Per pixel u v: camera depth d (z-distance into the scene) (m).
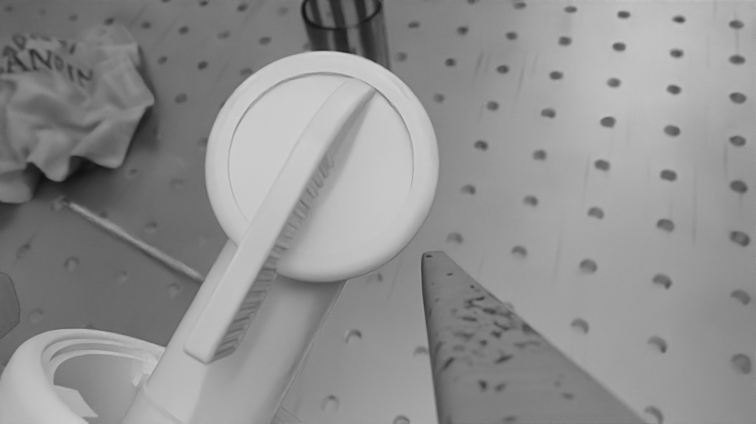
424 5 0.644
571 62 0.568
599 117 0.525
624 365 0.399
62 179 0.534
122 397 0.122
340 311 0.447
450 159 0.518
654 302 0.421
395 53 0.606
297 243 0.091
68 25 0.704
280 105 0.094
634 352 0.403
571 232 0.462
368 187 0.092
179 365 0.097
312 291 0.099
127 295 0.478
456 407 0.057
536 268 0.448
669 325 0.411
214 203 0.092
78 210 0.527
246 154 0.093
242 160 0.093
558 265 0.447
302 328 0.100
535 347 0.065
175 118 0.590
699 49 0.557
